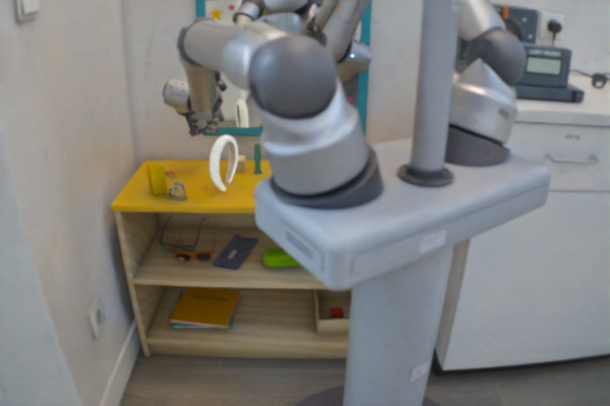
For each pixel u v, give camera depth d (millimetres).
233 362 1501
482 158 816
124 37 1401
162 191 1315
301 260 668
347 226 626
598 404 1281
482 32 822
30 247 902
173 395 1359
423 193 719
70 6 1031
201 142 1547
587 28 1394
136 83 1462
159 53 1425
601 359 1462
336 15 1082
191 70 1000
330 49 1102
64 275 1052
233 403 1345
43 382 1062
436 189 733
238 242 1555
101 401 1197
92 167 1220
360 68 1153
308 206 668
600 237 1173
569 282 1230
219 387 1401
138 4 1361
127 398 1331
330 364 1504
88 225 1196
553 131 1051
